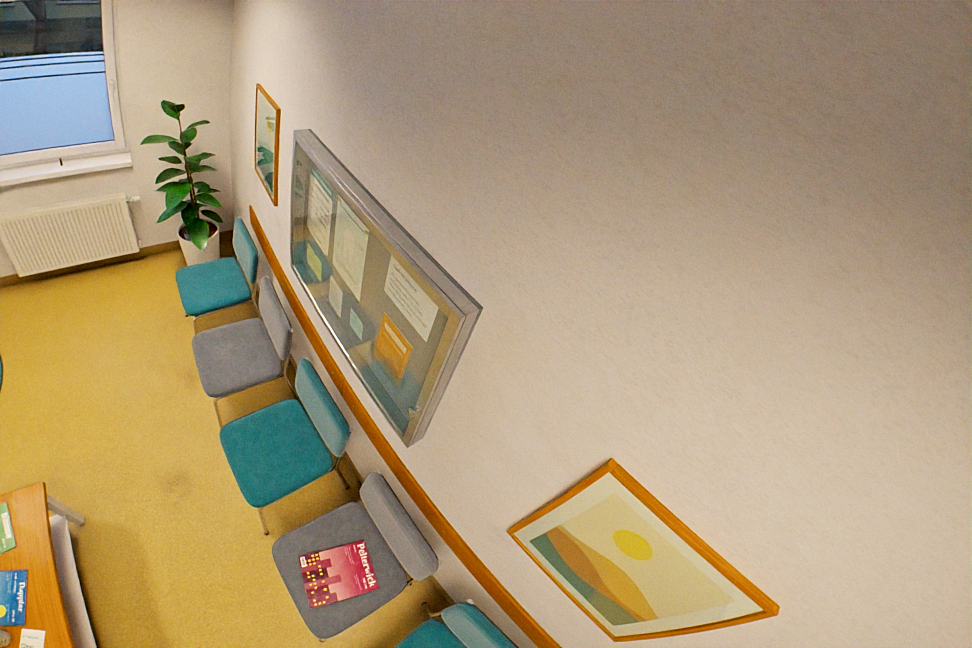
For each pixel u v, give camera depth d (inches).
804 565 12.61
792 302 13.67
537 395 26.82
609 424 22.30
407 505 53.25
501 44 23.47
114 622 30.26
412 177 33.47
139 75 75.40
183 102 87.75
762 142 13.79
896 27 8.68
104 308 80.27
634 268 19.65
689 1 14.67
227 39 86.98
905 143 9.37
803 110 12.22
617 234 20.11
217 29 83.55
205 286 80.40
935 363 8.87
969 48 6.76
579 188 21.42
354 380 55.96
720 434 16.73
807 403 13.24
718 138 15.23
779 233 13.83
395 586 42.54
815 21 10.98
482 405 32.16
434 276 31.11
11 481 37.88
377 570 44.03
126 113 77.68
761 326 14.85
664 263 18.30
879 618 8.64
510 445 30.30
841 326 12.04
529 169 23.85
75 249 79.92
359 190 39.46
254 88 72.13
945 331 8.60
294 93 53.14
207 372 62.82
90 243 82.74
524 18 21.73
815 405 12.94
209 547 48.45
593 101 19.66
